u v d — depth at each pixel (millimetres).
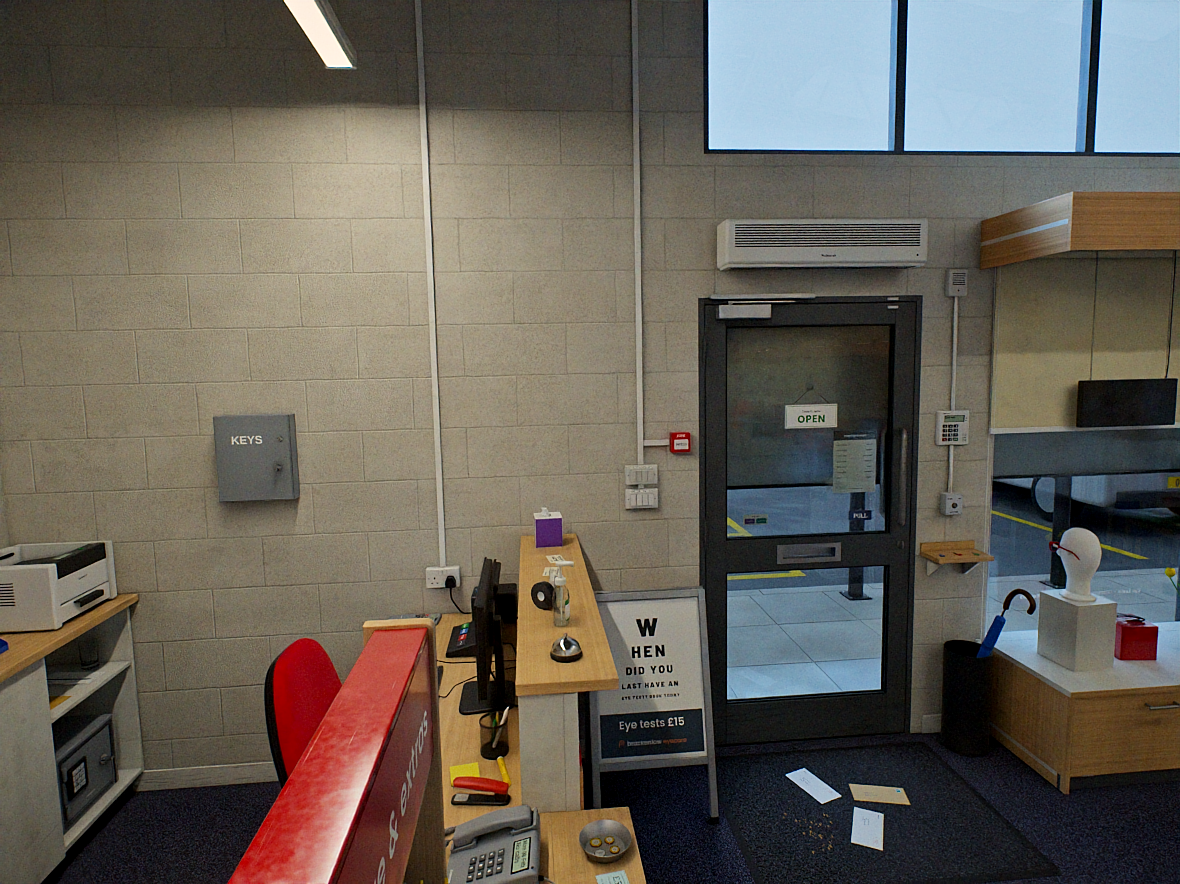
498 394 2926
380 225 2812
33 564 2634
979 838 2537
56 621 2449
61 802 2488
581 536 3022
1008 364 3111
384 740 502
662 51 2847
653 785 2907
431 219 2828
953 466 3153
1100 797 2765
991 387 3132
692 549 3076
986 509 3163
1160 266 3132
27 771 2241
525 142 2832
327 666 2119
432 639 723
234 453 2762
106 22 2642
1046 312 3103
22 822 2213
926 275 3050
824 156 2954
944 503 3128
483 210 2844
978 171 3024
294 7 2035
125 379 2779
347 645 2974
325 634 2960
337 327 2836
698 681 2717
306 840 396
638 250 2903
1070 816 2654
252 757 2985
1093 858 2430
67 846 2445
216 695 2943
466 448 2936
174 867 2483
